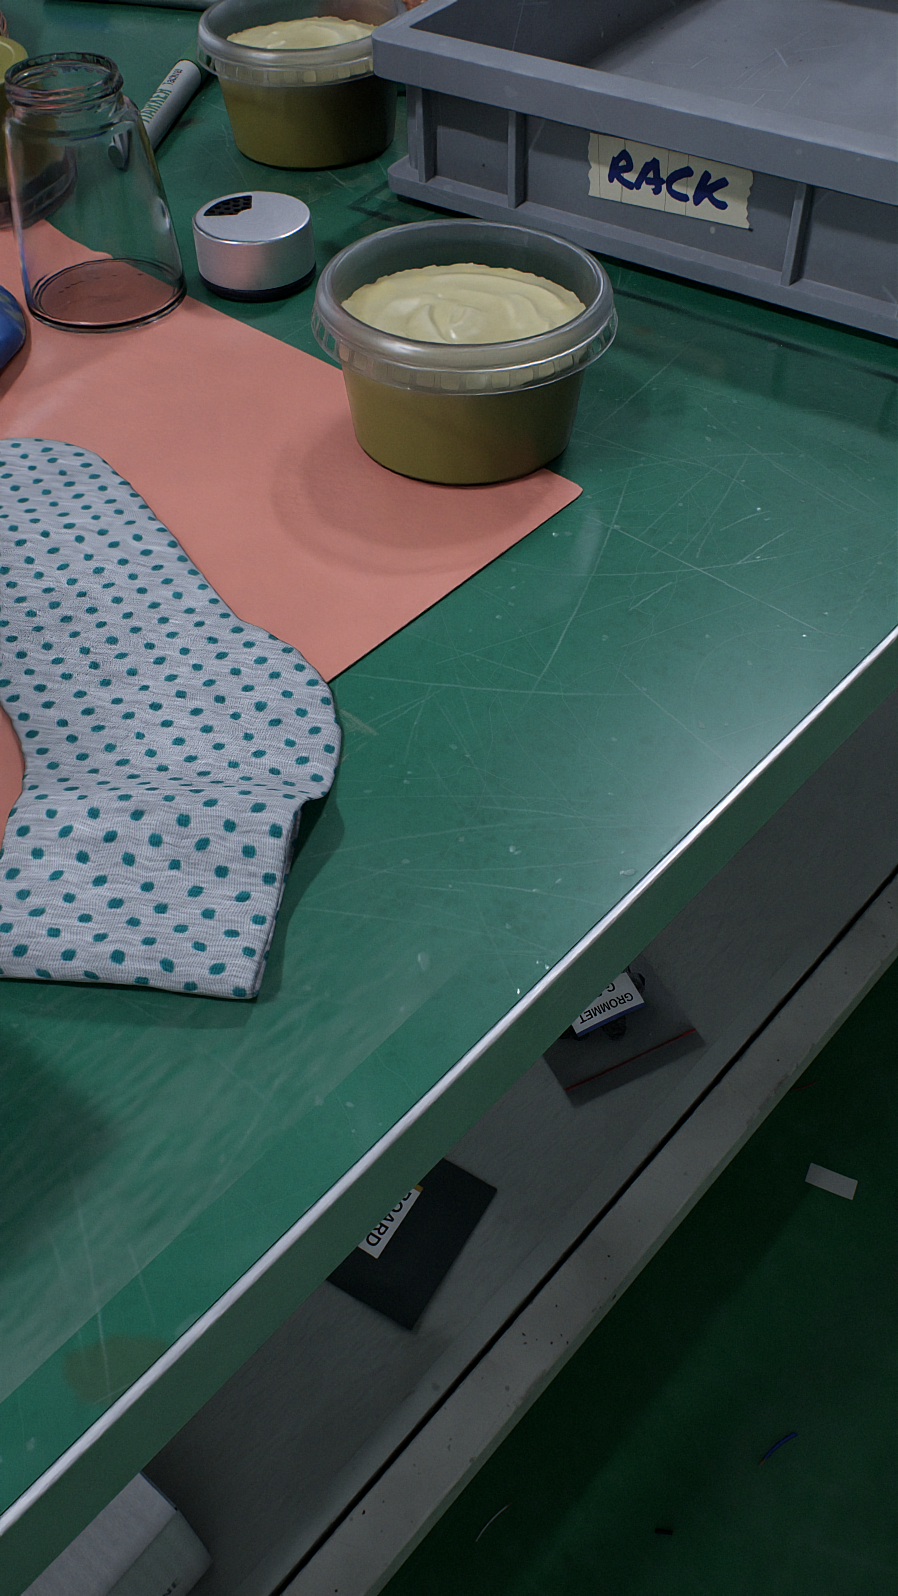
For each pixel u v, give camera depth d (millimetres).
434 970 314
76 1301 264
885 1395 984
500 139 540
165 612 399
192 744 362
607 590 405
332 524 429
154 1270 268
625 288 528
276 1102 293
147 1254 270
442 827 344
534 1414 983
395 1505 768
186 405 479
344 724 370
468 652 388
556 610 400
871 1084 1155
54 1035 306
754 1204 1086
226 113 656
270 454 457
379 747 364
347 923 324
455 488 440
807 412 466
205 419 473
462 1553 923
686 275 520
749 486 438
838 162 452
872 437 455
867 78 642
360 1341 829
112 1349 258
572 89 492
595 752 360
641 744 362
